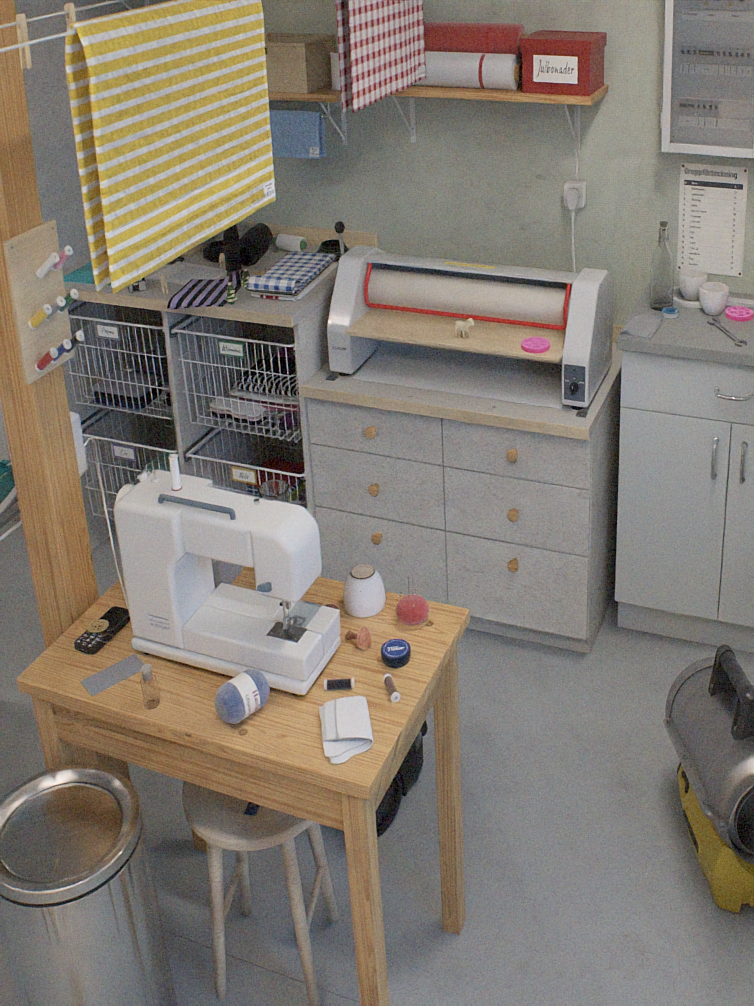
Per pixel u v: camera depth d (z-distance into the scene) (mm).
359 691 2002
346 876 2604
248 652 2001
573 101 3127
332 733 1882
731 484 3102
